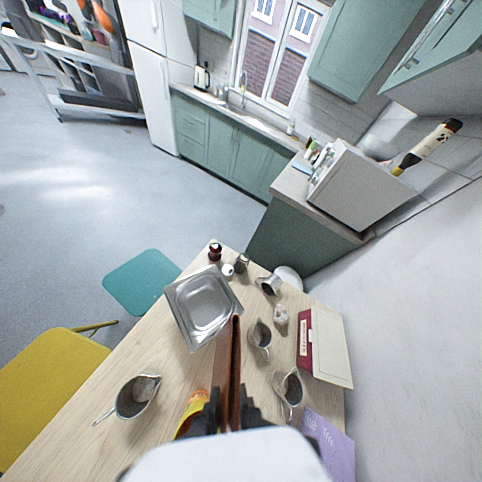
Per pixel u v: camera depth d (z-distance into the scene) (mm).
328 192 613
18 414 339
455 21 366
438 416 241
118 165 1658
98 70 1897
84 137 1761
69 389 392
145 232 1261
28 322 707
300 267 1005
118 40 1669
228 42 1424
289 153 1506
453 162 446
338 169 539
